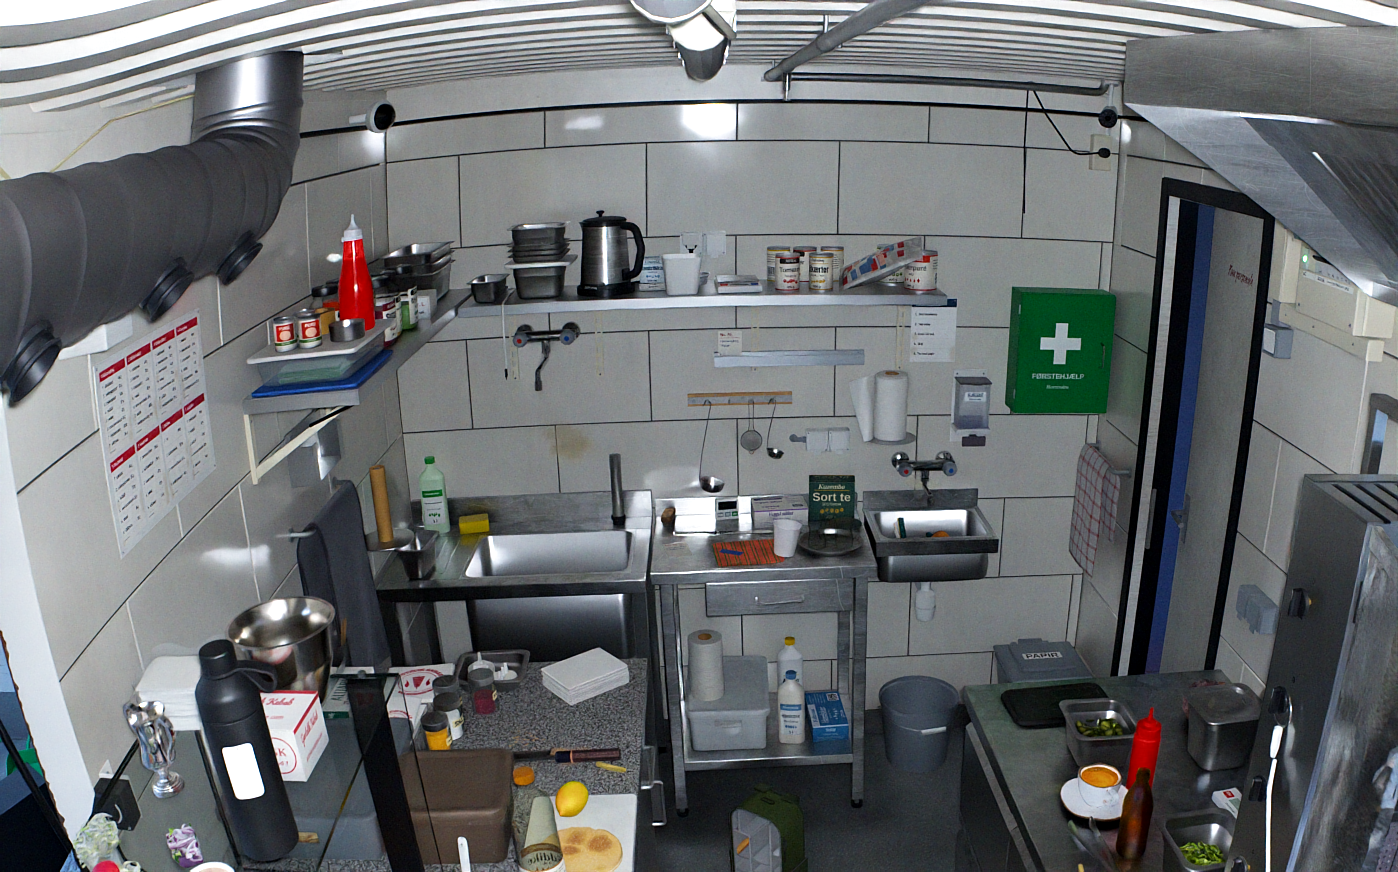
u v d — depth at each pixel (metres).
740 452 3.636
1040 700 2.708
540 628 3.252
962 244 3.470
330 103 2.441
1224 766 2.430
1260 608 2.582
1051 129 3.354
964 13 1.448
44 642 1.200
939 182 3.375
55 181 0.769
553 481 3.566
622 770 2.186
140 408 1.555
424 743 2.236
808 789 3.808
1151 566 3.574
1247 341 2.849
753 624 3.900
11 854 2.551
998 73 3.249
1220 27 1.308
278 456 2.124
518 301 3.042
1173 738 2.569
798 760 3.604
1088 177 3.438
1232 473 2.989
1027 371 3.545
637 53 2.340
